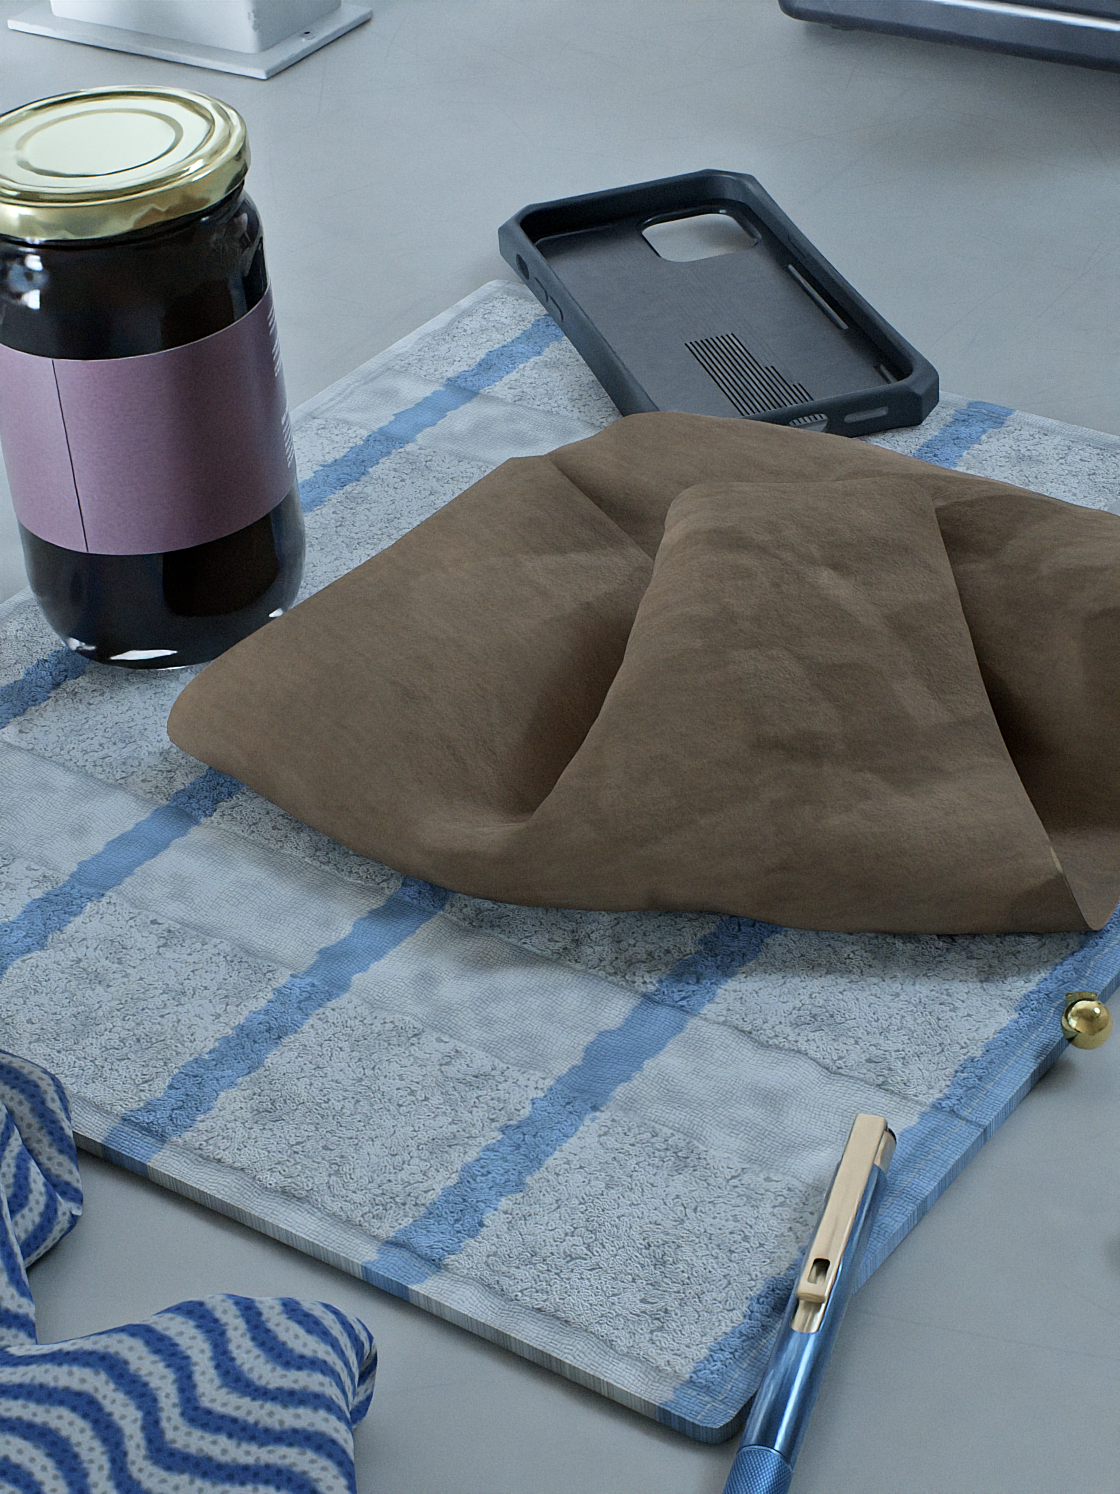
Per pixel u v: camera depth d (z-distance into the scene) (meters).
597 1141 0.581
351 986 0.625
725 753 0.620
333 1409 0.499
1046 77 0.989
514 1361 0.541
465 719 0.661
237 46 1.047
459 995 0.620
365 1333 0.522
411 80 1.026
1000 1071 0.589
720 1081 0.592
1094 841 0.635
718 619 0.635
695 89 1.002
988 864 0.609
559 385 0.832
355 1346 0.517
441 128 0.991
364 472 0.800
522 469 0.708
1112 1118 0.582
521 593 0.681
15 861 0.669
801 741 0.623
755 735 0.622
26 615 0.753
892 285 0.875
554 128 0.985
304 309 0.891
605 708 0.630
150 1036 0.616
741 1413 0.523
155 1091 0.602
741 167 0.949
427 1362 0.543
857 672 0.634
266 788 0.666
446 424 0.818
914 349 0.807
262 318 0.697
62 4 1.084
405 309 0.886
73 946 0.642
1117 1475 0.510
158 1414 0.500
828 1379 0.532
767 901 0.614
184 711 0.682
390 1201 0.571
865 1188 0.547
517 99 1.006
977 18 0.988
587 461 0.708
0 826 0.680
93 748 0.703
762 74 1.009
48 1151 0.580
